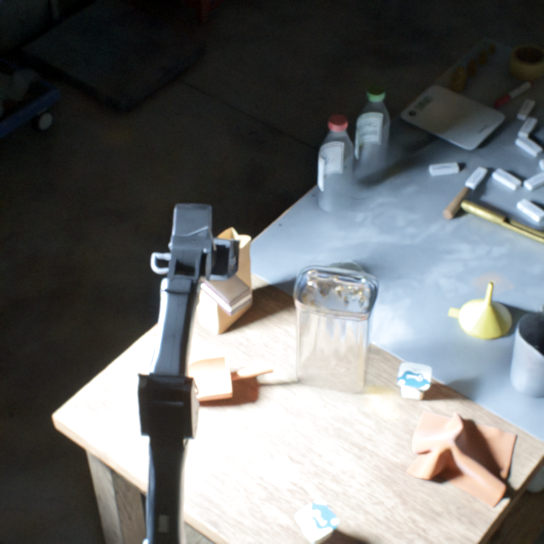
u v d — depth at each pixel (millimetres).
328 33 4647
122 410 2287
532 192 2726
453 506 2130
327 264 2565
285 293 2504
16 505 3122
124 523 2526
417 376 2275
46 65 4399
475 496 2144
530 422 2262
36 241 3825
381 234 2631
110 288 3675
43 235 3845
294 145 4164
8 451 3243
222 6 4784
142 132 4219
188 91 4388
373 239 2619
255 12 4753
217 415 2276
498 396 2306
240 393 2314
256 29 4669
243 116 4281
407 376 2276
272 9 4767
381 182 2755
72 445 3254
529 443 2227
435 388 2320
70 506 3117
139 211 3924
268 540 2083
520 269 2551
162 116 4283
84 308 3615
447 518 2113
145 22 4564
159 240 3826
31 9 4564
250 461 2200
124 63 4377
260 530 2097
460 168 2788
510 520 2824
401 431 2247
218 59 4529
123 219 3897
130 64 4373
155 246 3806
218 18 4724
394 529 2097
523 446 2223
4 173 4063
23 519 3092
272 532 2094
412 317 2453
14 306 3623
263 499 2142
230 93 4378
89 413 2282
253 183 4021
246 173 4058
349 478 2173
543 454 2210
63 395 3377
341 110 4303
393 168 2790
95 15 4597
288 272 2548
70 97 4363
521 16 4712
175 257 1850
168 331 1791
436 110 2915
